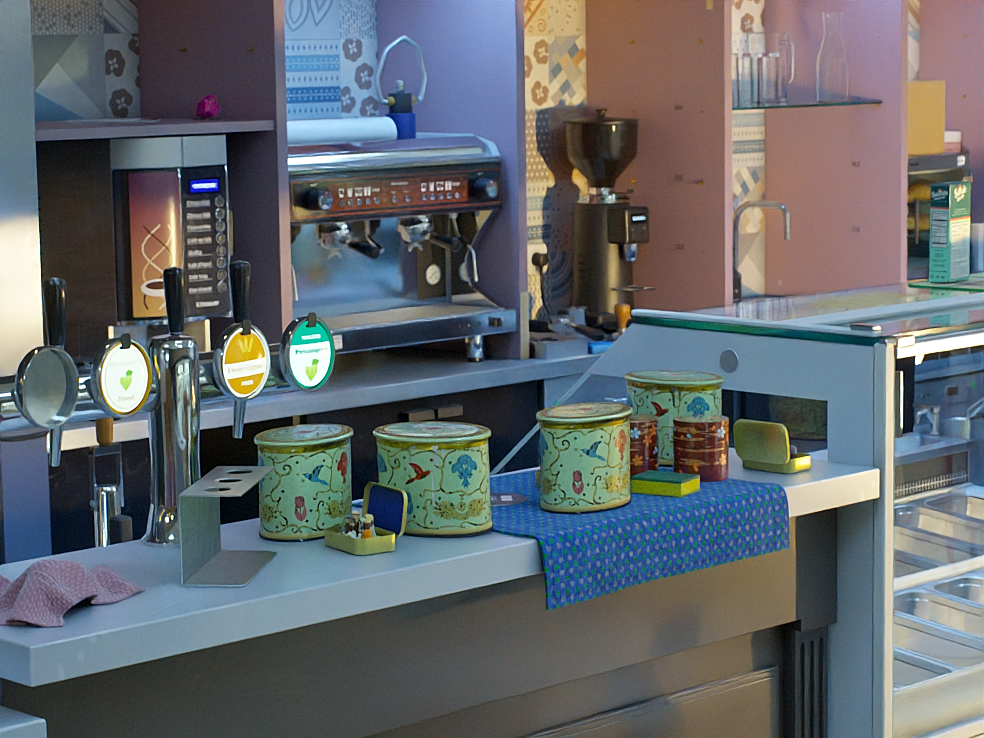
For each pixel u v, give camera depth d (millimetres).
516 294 6255
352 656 3109
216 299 5620
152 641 2794
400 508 3165
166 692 2912
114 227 5497
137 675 2881
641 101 6940
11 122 5080
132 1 5982
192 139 5537
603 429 3358
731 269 6802
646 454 3597
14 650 2703
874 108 7338
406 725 3235
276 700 3029
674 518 3379
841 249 7478
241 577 2996
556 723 3432
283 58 5662
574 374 6337
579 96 7069
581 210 6870
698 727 3617
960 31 8029
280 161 5681
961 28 8025
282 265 5710
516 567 3186
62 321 3210
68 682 2814
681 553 3386
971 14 7993
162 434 3189
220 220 5607
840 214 7467
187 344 3183
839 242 7481
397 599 3048
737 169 7569
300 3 6340
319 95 6408
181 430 3189
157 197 5500
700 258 6844
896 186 7310
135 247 5500
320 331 3337
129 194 5485
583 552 3249
